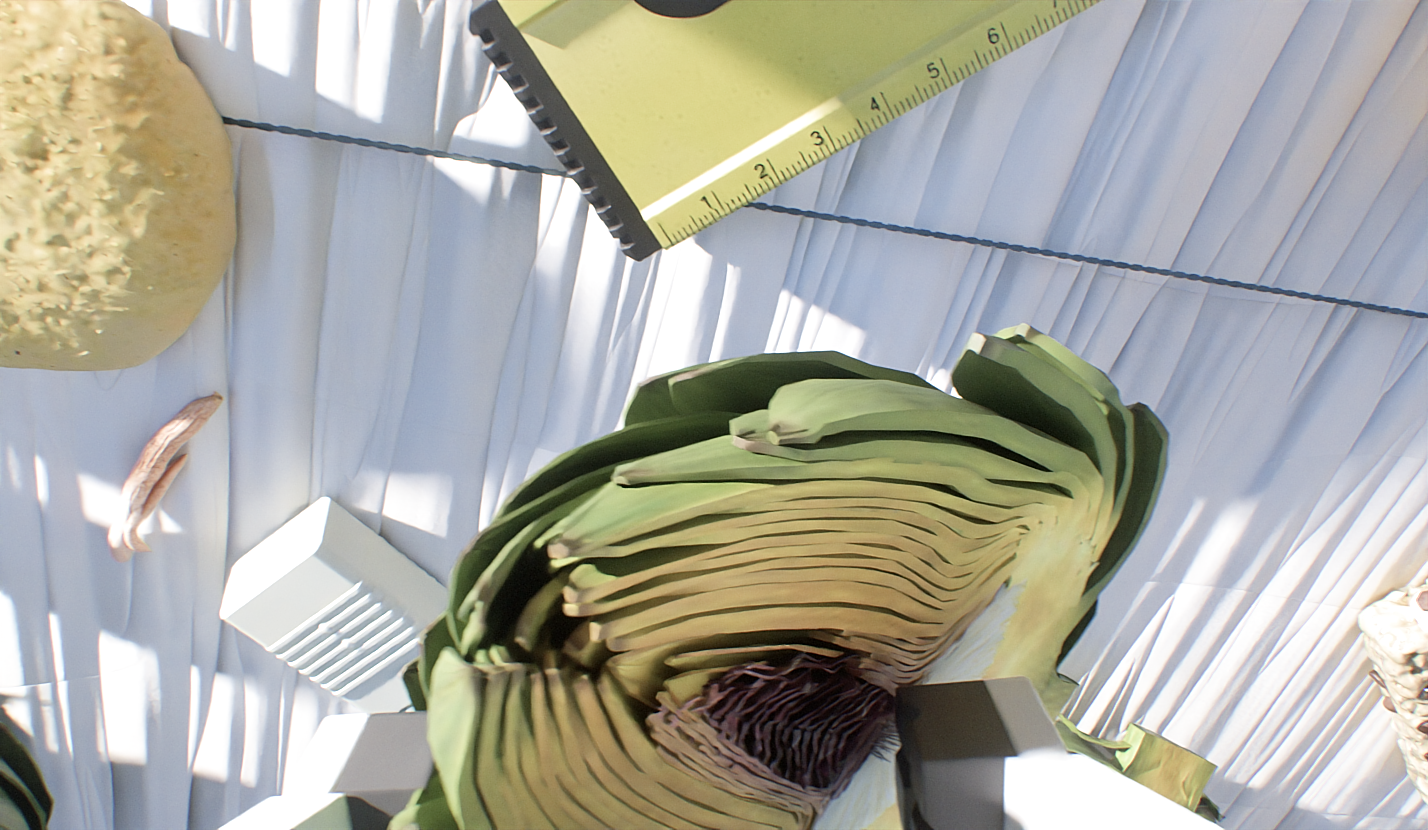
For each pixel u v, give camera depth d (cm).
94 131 17.9
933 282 22.4
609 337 22.3
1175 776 28.2
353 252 20.7
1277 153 21.5
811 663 12.0
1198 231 22.3
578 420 23.3
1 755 25.9
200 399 21.9
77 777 27.8
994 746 11.7
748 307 22.2
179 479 23.1
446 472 23.7
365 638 23.7
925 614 13.0
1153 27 19.9
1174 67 20.3
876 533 11.5
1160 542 27.1
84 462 22.7
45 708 26.4
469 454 23.5
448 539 24.8
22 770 25.8
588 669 10.6
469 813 9.6
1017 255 22.2
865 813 14.5
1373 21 20.2
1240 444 25.6
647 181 18.5
